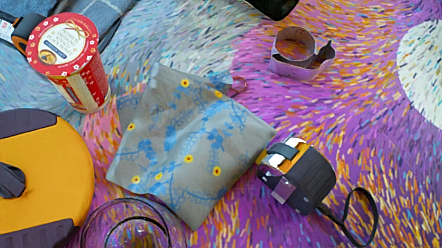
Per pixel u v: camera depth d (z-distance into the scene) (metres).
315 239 0.418
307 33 0.490
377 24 0.523
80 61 0.368
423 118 0.472
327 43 0.486
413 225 0.423
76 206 0.408
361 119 0.470
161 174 0.405
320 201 0.383
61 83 0.389
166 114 0.445
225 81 0.478
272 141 0.458
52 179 0.418
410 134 0.464
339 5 0.533
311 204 0.377
